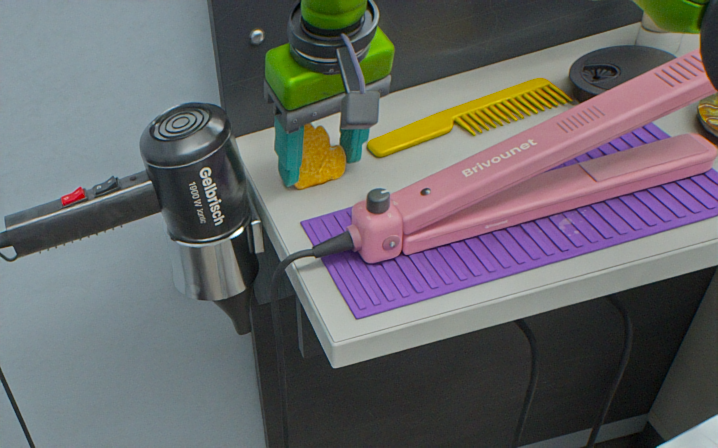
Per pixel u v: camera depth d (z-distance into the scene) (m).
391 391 1.197
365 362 1.136
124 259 0.959
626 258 0.603
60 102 0.797
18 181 0.856
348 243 0.643
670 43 0.749
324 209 0.719
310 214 0.719
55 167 0.851
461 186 0.613
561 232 0.632
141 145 0.705
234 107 0.804
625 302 1.135
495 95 0.766
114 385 1.123
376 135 0.777
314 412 1.203
